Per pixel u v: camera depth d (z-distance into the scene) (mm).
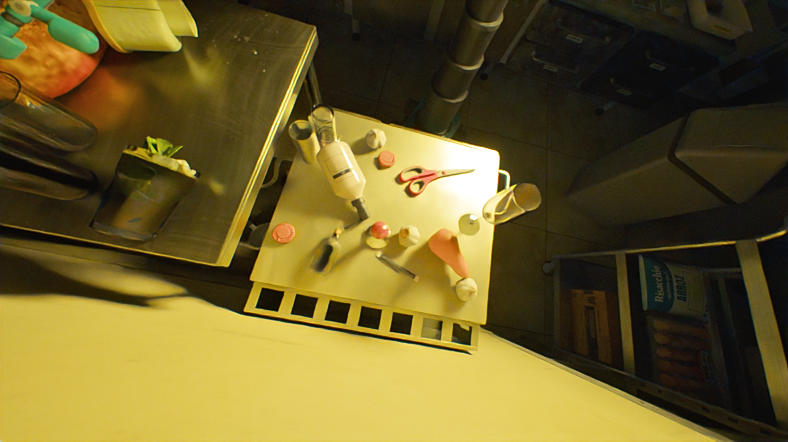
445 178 604
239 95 452
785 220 636
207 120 429
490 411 273
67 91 395
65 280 470
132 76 427
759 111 987
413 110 1242
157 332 308
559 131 1819
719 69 2010
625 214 1434
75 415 153
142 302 426
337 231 497
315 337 424
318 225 520
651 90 1486
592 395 409
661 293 936
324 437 178
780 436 529
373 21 1408
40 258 641
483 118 1728
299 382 252
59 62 368
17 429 135
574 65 1429
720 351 962
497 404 296
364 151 586
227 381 227
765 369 607
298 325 483
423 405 256
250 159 423
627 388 884
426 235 556
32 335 239
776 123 926
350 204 545
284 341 371
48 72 361
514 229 1532
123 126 402
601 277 1375
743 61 1861
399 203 565
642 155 1240
